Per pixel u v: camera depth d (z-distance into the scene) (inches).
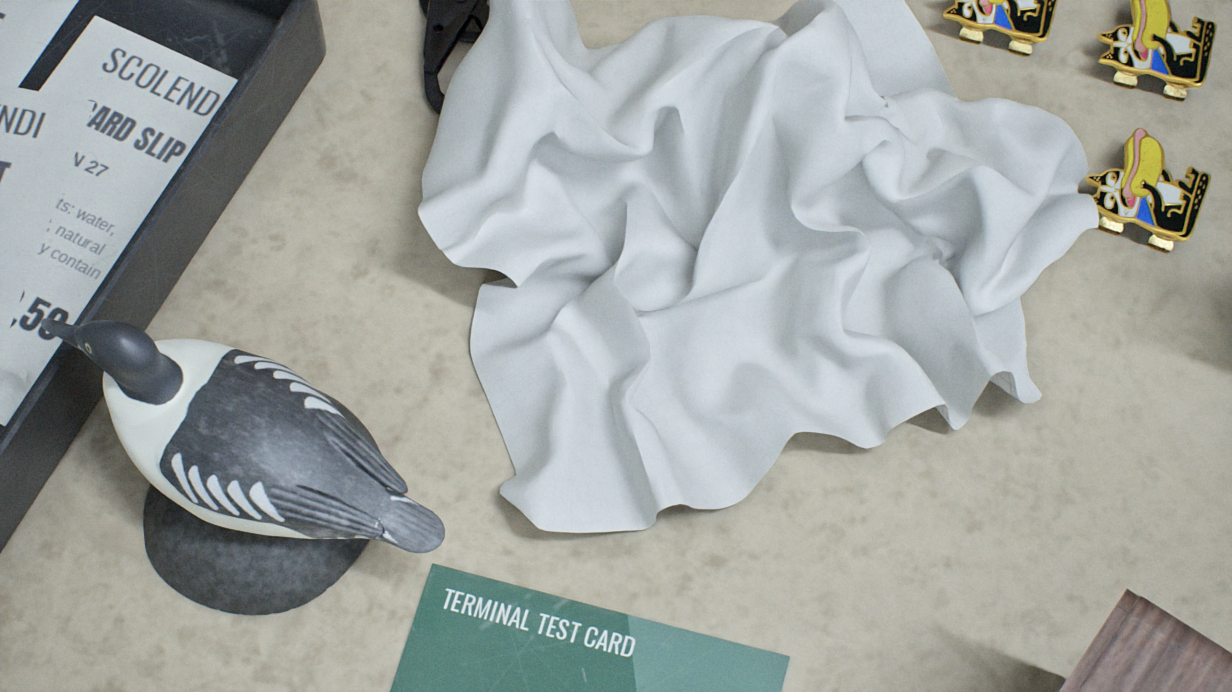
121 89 22.64
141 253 20.57
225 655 20.16
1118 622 17.54
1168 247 22.00
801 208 20.93
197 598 20.30
